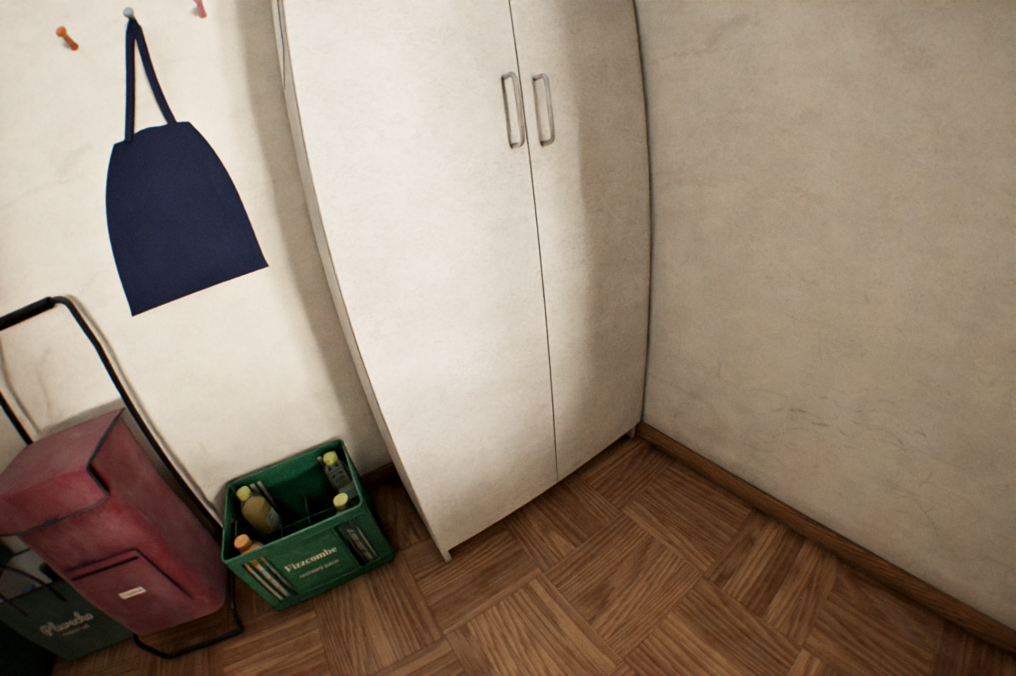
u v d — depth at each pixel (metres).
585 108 0.672
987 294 0.298
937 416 0.397
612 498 0.978
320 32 0.385
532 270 0.709
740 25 0.515
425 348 0.623
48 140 0.403
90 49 0.400
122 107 0.489
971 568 0.311
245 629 0.628
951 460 0.372
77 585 0.365
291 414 0.917
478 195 0.599
